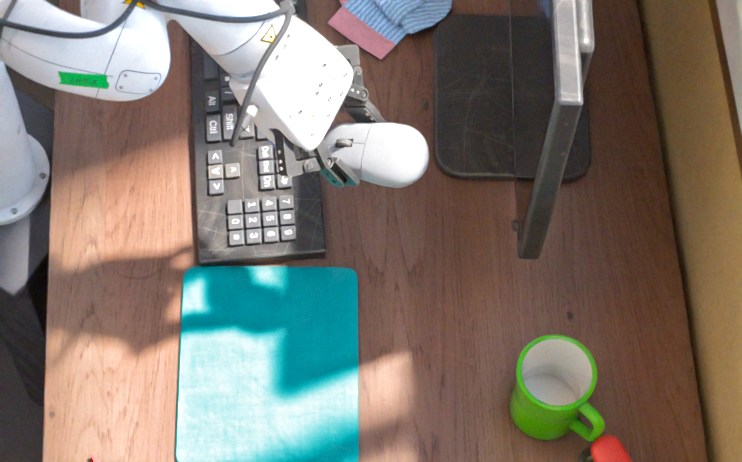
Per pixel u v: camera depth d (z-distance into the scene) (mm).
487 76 1872
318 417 1689
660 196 1823
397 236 1791
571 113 1403
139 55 1366
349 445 1676
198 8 1400
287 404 1694
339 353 1722
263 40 1439
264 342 1725
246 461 1664
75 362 1712
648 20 1930
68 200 1800
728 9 1581
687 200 1778
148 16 1391
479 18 1908
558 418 1627
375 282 1765
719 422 1671
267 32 1439
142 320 1737
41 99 2719
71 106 1855
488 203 1813
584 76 1521
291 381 1706
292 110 1488
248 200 1782
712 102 1656
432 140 1847
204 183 1800
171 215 1795
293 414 1689
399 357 1726
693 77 1729
